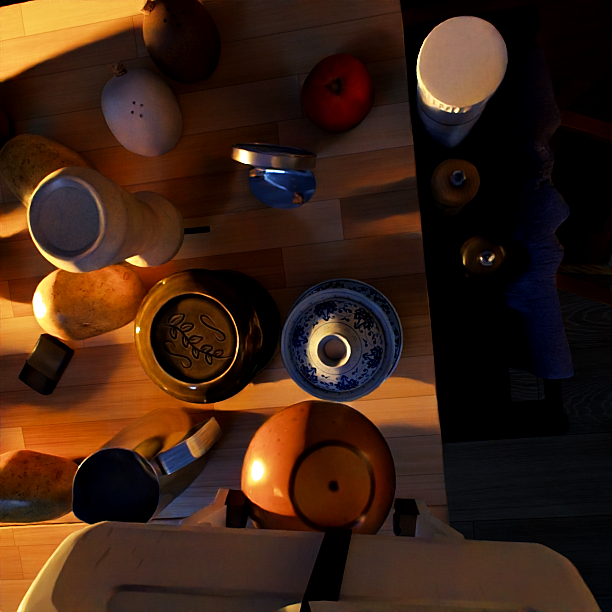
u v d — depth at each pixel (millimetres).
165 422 504
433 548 208
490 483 1430
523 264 578
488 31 392
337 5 486
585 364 1365
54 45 524
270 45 497
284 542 206
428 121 472
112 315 488
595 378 1366
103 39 517
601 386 1366
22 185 471
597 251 538
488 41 393
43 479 515
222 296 441
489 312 587
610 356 1355
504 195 646
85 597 168
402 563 198
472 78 397
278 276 520
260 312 498
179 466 444
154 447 458
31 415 571
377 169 497
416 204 496
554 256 504
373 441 254
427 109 445
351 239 507
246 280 519
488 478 1429
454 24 395
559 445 1396
